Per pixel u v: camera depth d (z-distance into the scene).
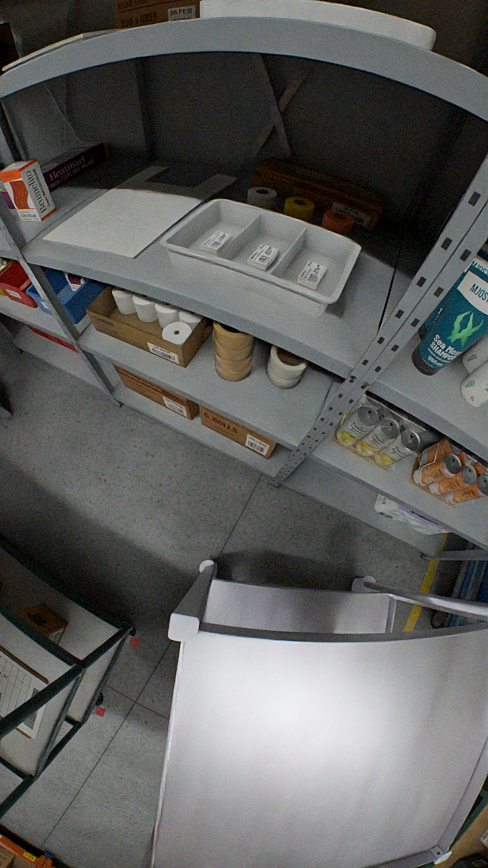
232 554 1.096
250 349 0.688
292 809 0.226
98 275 0.471
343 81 0.308
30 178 0.423
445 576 1.065
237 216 0.481
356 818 0.209
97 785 0.690
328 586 1.060
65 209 0.546
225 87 0.403
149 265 0.457
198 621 0.305
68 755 0.739
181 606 0.347
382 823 0.198
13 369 1.340
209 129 0.532
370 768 0.250
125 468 1.191
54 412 1.263
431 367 0.379
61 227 0.502
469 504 0.706
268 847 0.190
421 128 0.331
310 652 0.322
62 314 0.731
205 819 0.217
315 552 1.104
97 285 0.847
